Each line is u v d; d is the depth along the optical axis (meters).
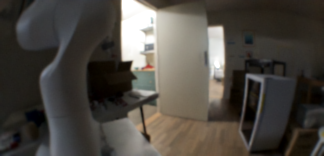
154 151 0.277
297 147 0.625
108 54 0.732
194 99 1.959
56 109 0.145
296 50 1.882
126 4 2.299
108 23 0.194
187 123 1.912
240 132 1.408
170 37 1.945
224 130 1.588
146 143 0.311
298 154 0.608
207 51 1.729
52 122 0.143
